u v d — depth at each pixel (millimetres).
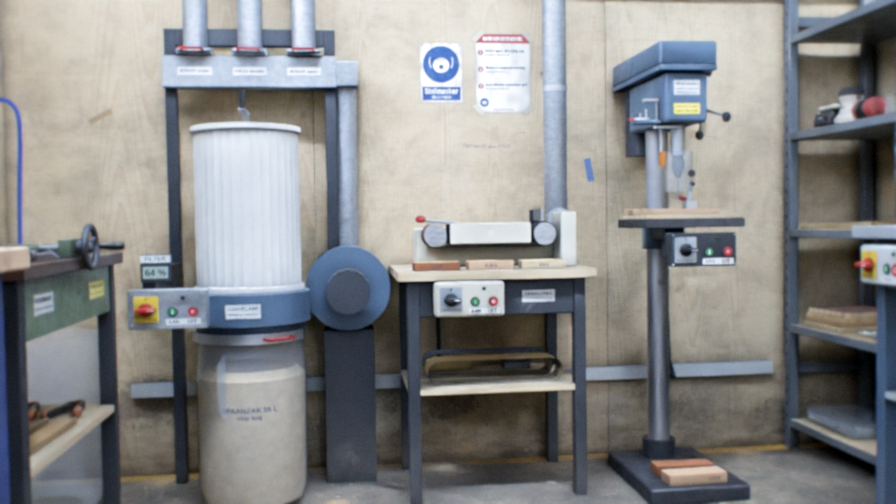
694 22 3407
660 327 3134
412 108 3286
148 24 3159
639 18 3380
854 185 3512
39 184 3133
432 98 3290
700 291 3450
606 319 3407
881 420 2520
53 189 3140
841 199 3508
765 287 3482
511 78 3324
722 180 3444
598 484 3028
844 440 3106
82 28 3132
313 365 3276
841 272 3519
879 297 2518
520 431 3382
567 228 2981
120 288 3181
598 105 3372
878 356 2528
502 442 3375
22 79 3113
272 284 2777
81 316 2122
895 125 2751
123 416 3198
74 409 2232
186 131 3189
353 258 3050
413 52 3278
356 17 3248
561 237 2982
